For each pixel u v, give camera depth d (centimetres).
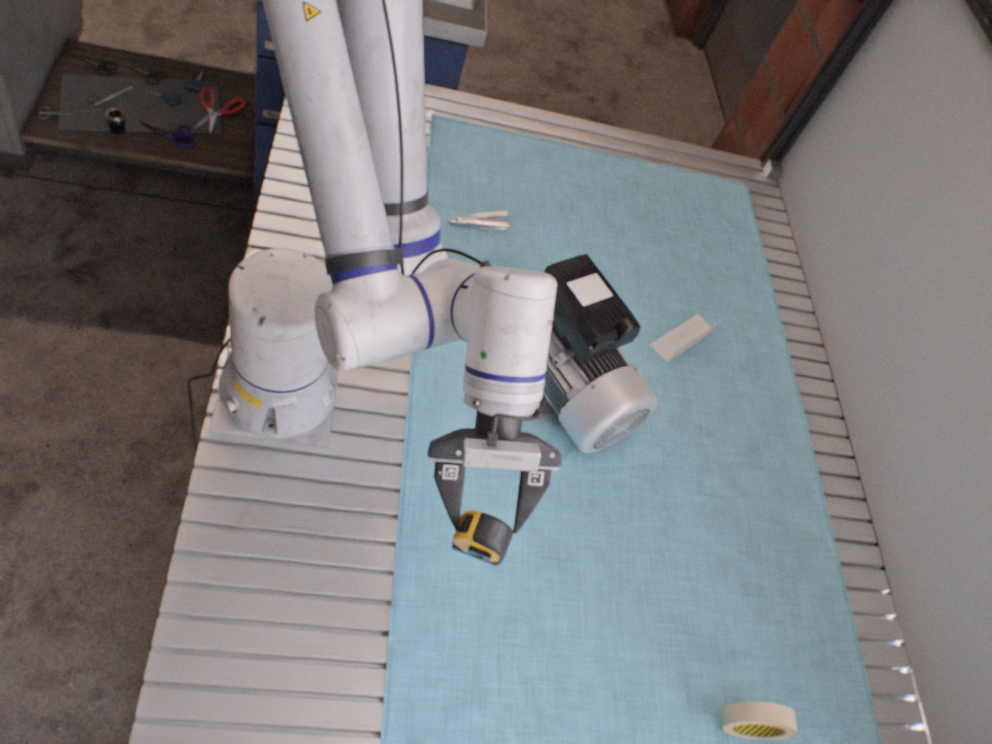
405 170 116.7
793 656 138.5
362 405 144.1
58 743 167.5
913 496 149.5
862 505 161.4
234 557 124.4
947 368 145.8
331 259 97.2
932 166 157.1
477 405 95.8
